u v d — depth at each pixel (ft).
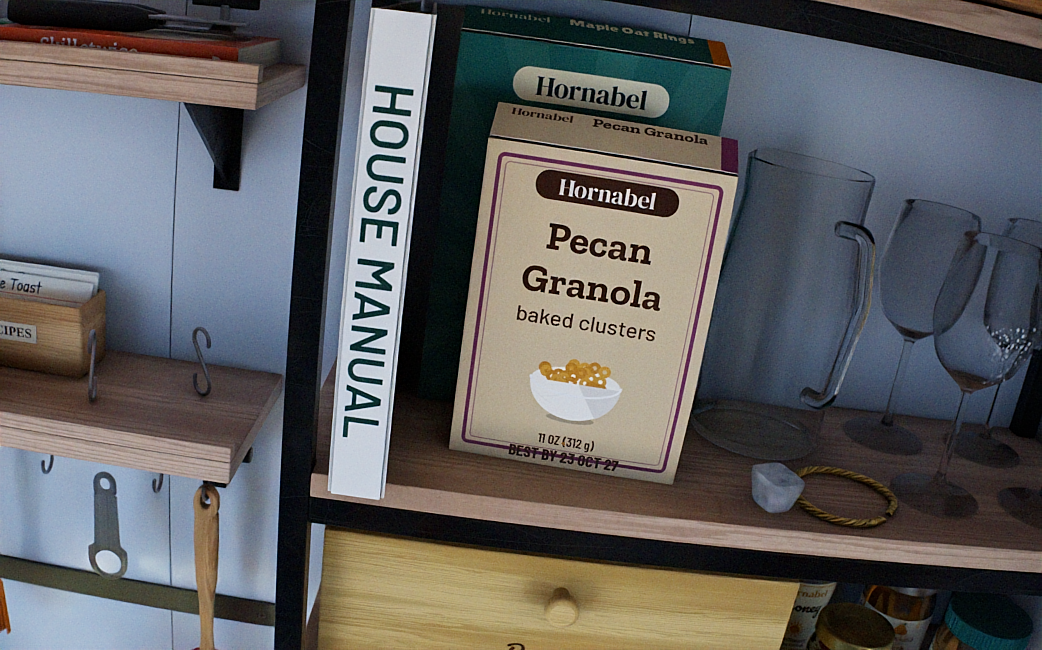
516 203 2.111
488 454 2.296
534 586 2.346
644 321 2.164
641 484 2.264
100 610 3.159
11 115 2.635
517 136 2.071
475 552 2.317
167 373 2.754
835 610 2.553
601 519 2.132
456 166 2.360
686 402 2.212
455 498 2.118
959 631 2.480
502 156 2.083
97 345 2.720
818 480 2.398
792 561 2.164
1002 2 1.697
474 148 2.347
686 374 2.192
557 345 2.200
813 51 2.572
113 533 2.822
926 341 2.831
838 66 2.584
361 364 1.942
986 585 2.190
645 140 2.092
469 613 2.373
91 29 2.259
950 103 2.609
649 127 2.121
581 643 2.399
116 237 2.749
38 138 2.657
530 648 2.405
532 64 2.287
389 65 1.760
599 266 2.136
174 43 2.155
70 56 2.090
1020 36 1.797
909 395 2.885
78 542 3.074
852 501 2.310
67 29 2.208
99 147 2.666
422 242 2.749
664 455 2.257
